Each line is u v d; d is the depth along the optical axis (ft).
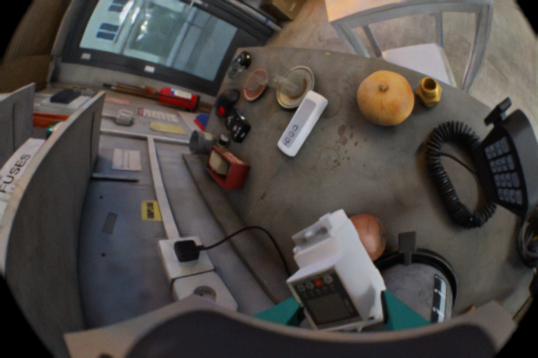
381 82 0.661
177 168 1.974
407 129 0.742
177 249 0.826
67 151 0.479
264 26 5.747
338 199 0.990
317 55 1.151
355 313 0.233
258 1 4.952
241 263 1.191
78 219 0.635
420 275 0.466
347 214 0.942
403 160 0.753
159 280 0.763
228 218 1.512
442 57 1.954
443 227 0.567
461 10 0.421
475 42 0.634
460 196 0.525
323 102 1.036
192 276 0.786
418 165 0.697
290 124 1.184
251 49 1.753
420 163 0.690
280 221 1.276
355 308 0.235
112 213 0.947
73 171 0.588
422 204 0.664
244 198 1.585
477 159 0.282
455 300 0.368
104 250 0.683
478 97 1.750
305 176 1.164
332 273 0.271
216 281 0.829
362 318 0.220
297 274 0.331
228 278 1.020
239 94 1.782
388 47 3.142
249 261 1.165
